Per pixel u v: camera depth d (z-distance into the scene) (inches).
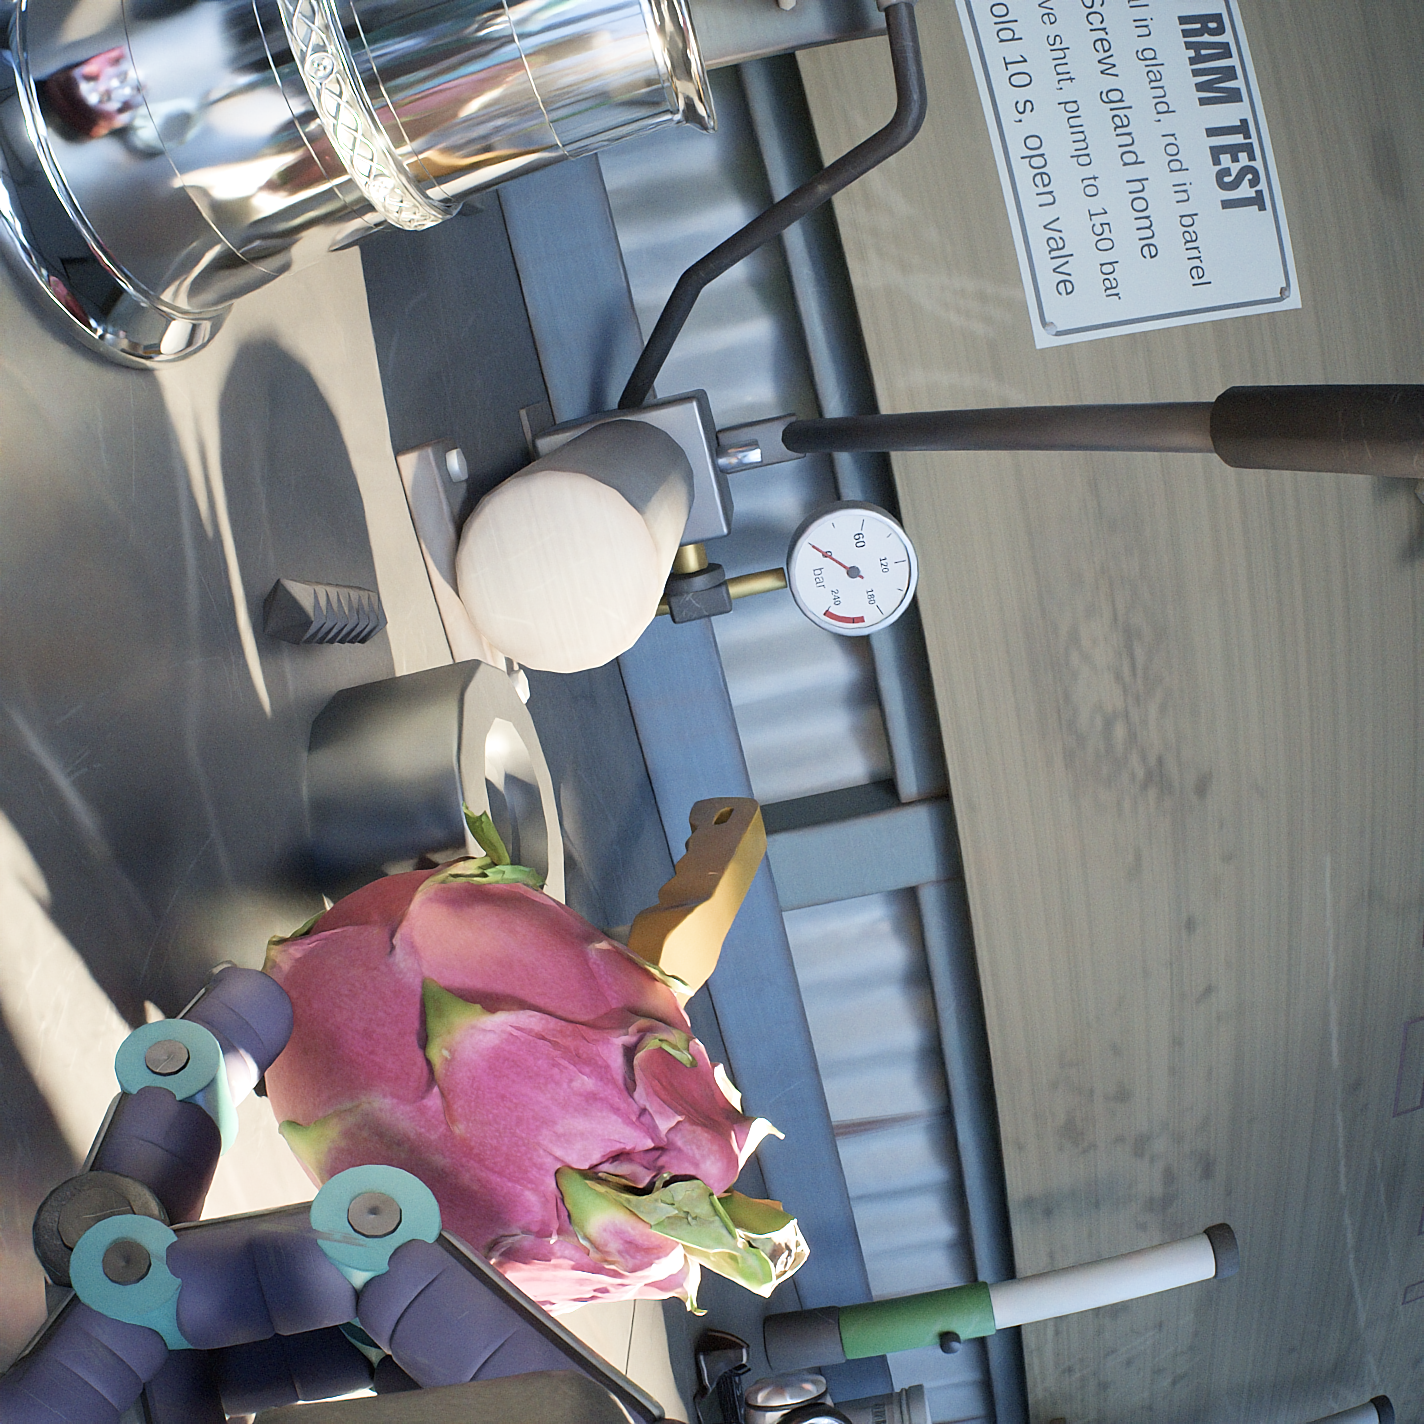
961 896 29.07
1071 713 25.62
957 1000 30.12
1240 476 23.64
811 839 28.39
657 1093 5.83
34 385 6.57
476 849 9.45
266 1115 7.73
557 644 14.06
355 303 13.24
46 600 6.46
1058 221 22.07
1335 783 25.92
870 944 31.74
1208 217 21.79
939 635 25.16
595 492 13.44
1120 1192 30.36
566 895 17.62
